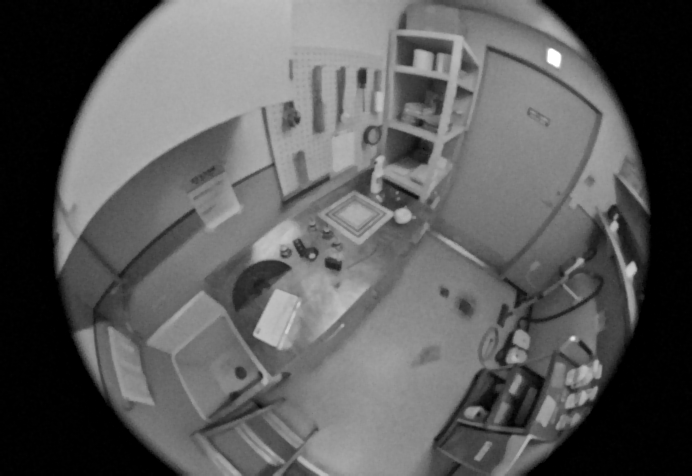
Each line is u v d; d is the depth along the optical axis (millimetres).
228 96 180
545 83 462
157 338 393
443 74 565
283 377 1024
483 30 484
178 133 152
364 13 398
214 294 667
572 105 372
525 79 575
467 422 554
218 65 134
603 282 342
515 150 989
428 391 957
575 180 624
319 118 588
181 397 313
